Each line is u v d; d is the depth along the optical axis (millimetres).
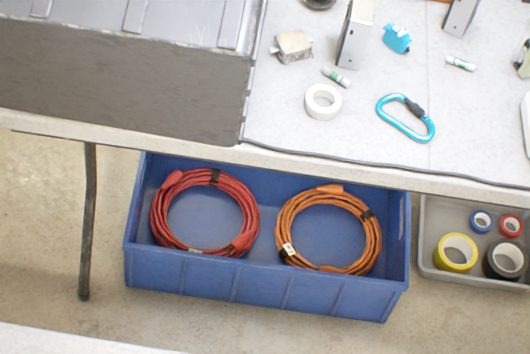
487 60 1691
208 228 2287
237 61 1122
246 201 2331
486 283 2255
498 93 1650
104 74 1216
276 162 1539
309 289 2100
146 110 1307
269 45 1645
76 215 2268
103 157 2367
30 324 2100
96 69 1205
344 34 1570
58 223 2250
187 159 2387
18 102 1354
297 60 1629
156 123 1346
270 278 2077
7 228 2225
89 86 1260
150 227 2269
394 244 2222
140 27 1102
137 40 1110
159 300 2173
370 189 2402
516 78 1676
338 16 1703
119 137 1526
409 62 1663
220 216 2309
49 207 2271
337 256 2286
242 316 2176
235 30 1110
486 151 1576
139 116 1332
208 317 2165
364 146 1551
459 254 2329
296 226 2318
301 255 2276
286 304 2170
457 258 2322
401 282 2042
